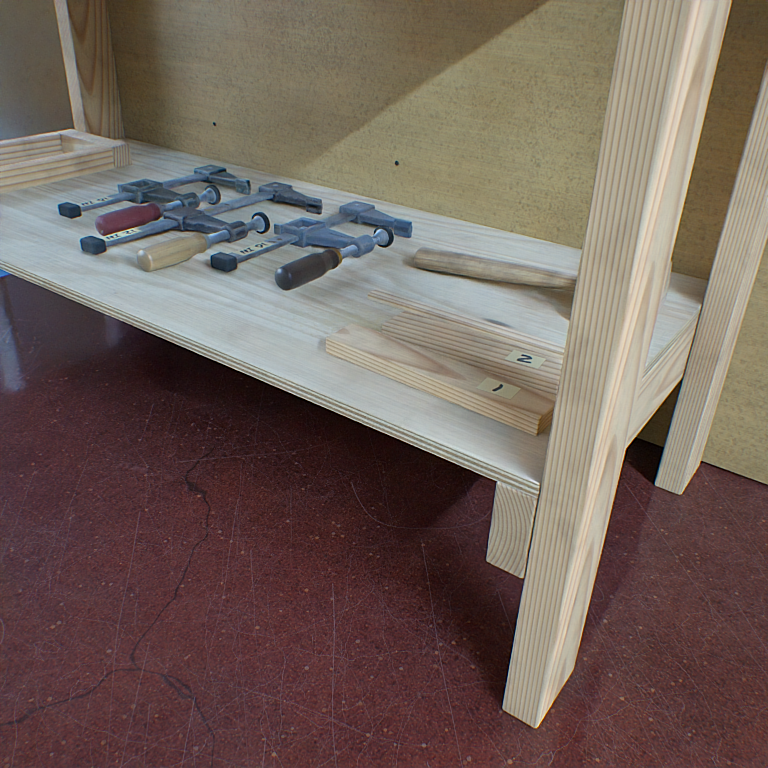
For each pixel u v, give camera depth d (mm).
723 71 898
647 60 437
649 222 483
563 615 655
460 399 698
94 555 904
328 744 703
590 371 538
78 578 871
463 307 894
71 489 1009
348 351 761
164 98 1467
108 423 1148
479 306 898
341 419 1181
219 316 849
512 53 1037
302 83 1262
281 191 1215
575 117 1021
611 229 489
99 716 719
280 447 1110
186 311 857
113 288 905
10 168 1206
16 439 1103
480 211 1161
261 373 754
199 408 1193
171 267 968
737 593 889
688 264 1010
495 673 778
